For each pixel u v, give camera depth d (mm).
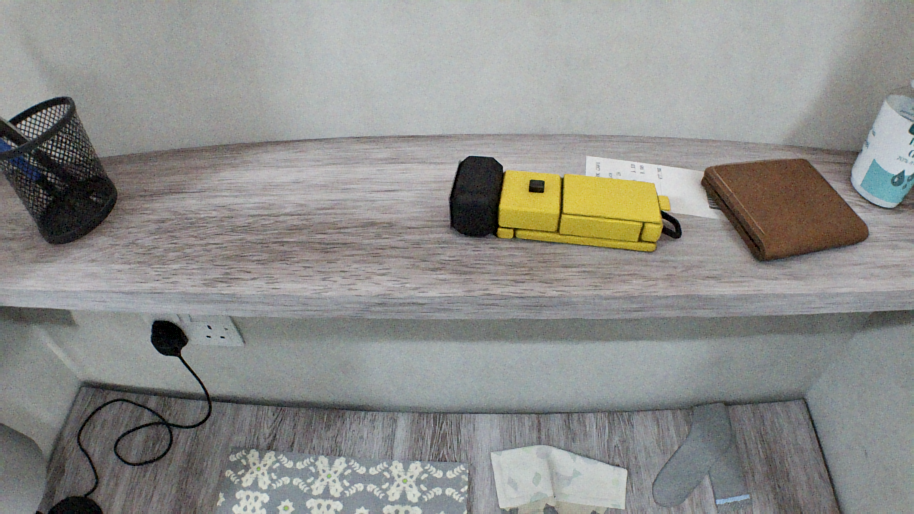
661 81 392
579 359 689
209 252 351
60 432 758
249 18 362
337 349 691
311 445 749
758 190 348
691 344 659
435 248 344
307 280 329
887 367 564
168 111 423
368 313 333
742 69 375
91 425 762
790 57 361
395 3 356
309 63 393
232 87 408
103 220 384
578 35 369
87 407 787
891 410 549
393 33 374
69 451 725
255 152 435
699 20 350
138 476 704
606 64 385
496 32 371
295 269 336
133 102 414
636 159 406
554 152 414
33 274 345
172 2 347
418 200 379
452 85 406
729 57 369
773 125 411
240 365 738
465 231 341
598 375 718
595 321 626
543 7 354
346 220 367
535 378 727
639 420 755
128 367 774
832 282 308
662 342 656
